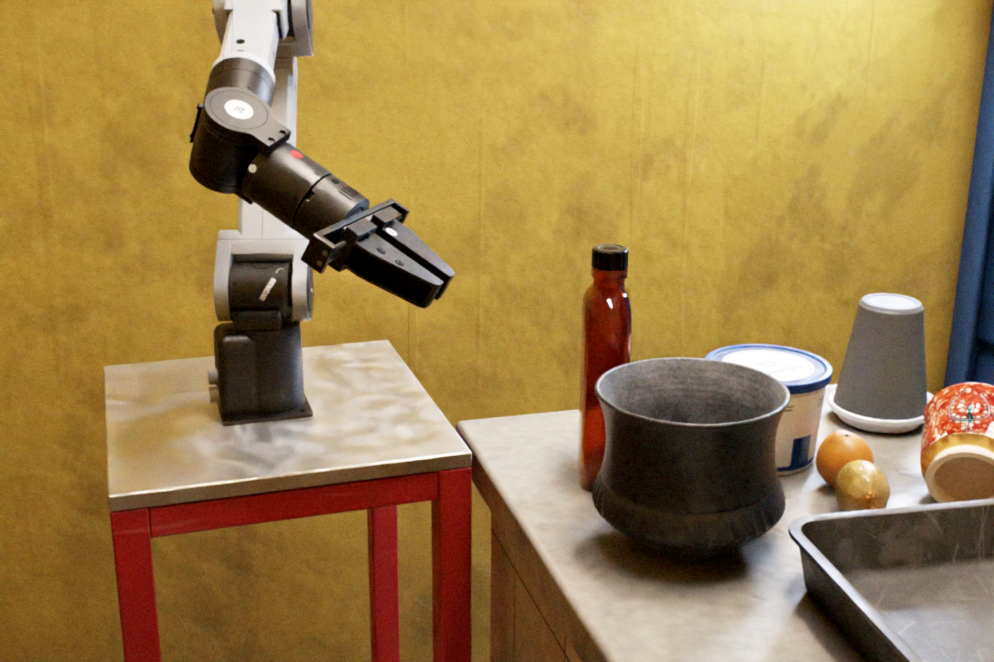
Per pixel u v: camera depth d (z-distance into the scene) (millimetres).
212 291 1849
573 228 1974
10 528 1876
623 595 907
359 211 1015
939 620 868
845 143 2059
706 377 1012
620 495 935
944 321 2223
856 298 2158
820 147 2049
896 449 1169
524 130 1903
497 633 1254
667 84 1942
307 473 1101
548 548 976
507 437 1192
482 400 2024
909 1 2011
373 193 1869
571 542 986
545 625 1079
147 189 1778
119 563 1072
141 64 1724
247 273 1194
